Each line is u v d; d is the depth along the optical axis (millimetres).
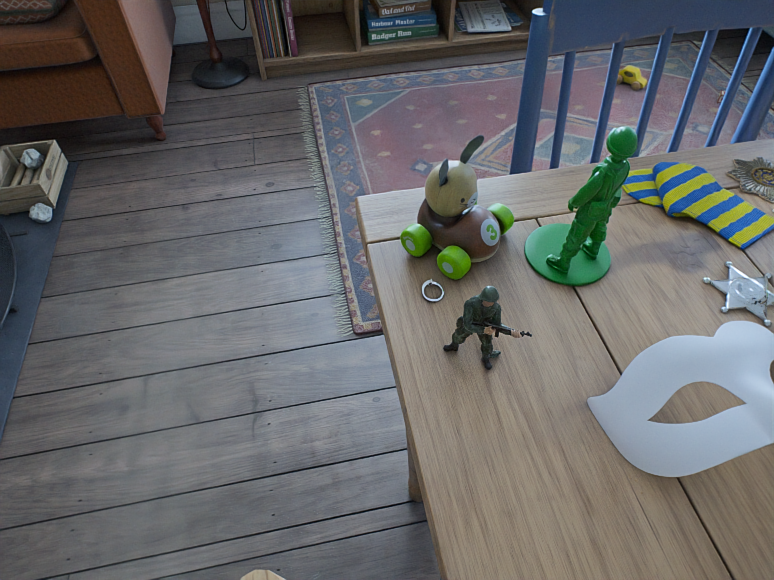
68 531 1074
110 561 1037
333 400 1252
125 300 1452
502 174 1764
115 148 1894
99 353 1344
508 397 422
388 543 1052
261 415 1230
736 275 494
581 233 461
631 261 512
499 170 1778
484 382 431
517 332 388
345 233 1596
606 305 479
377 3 2141
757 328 410
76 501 1111
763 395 353
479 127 1936
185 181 1772
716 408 414
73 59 1587
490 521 363
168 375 1301
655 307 477
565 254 480
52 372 1310
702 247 523
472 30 2235
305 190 1735
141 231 1623
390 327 467
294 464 1156
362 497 1109
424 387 429
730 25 699
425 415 413
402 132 1922
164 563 1034
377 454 1169
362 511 1093
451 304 482
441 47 2236
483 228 485
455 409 416
